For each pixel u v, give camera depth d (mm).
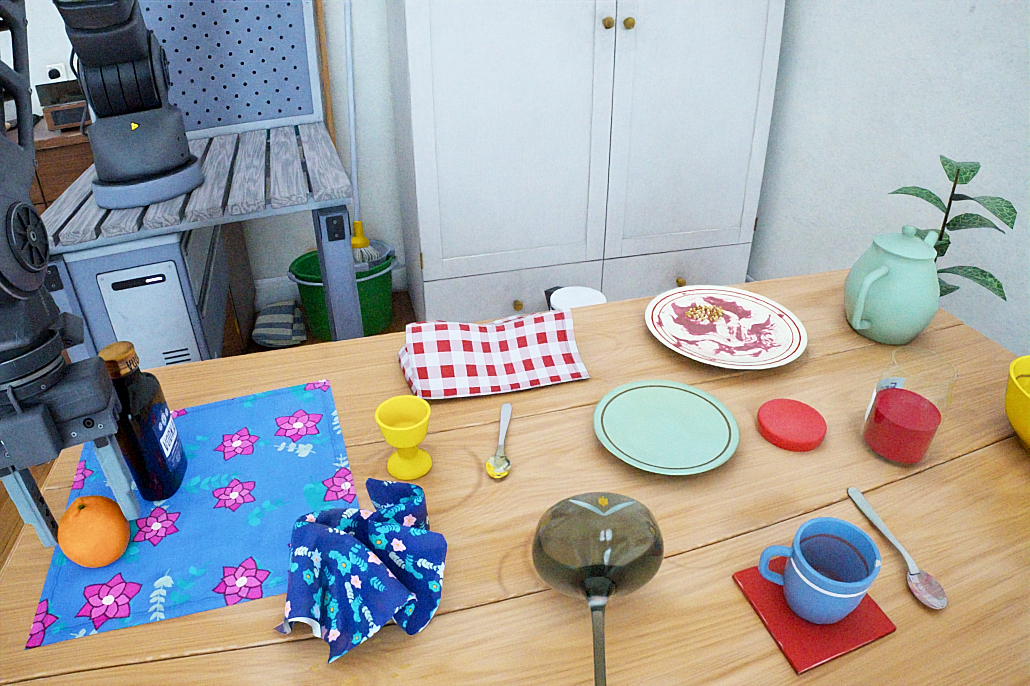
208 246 1248
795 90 1891
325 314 2118
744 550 454
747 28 1762
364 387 651
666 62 1753
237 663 369
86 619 387
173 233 948
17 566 423
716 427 567
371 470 541
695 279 2159
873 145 1612
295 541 376
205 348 1057
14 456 355
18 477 389
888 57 1493
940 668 350
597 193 1895
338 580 387
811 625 385
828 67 1723
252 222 2223
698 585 428
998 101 1211
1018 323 1246
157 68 891
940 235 1173
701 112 1862
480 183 1787
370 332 2201
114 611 395
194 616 399
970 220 1157
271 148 1245
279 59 1367
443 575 442
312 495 511
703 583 429
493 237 1881
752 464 539
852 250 1767
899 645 368
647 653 381
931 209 1452
